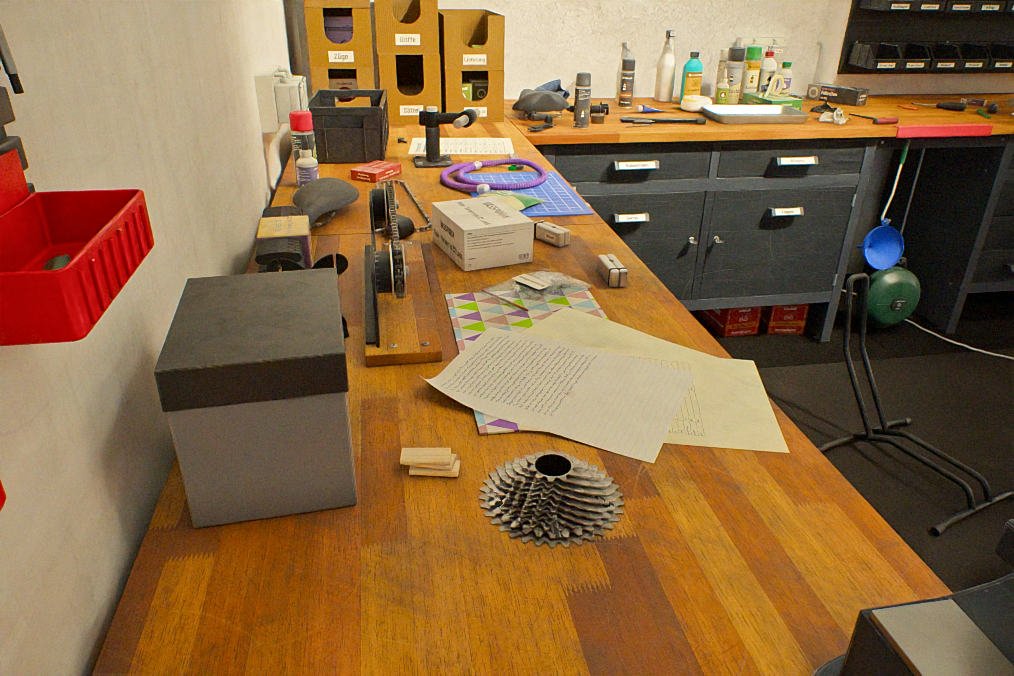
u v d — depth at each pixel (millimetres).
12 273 353
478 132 2302
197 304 709
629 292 1182
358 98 2328
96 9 698
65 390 578
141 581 615
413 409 860
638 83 3054
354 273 1235
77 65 645
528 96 2461
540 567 637
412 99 2367
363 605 596
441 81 2497
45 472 536
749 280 2691
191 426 625
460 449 790
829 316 2825
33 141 552
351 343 1007
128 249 448
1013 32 3131
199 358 613
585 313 1097
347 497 697
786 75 2838
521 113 2613
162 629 571
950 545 1866
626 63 2676
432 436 811
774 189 2542
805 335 2940
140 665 542
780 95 2795
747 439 815
